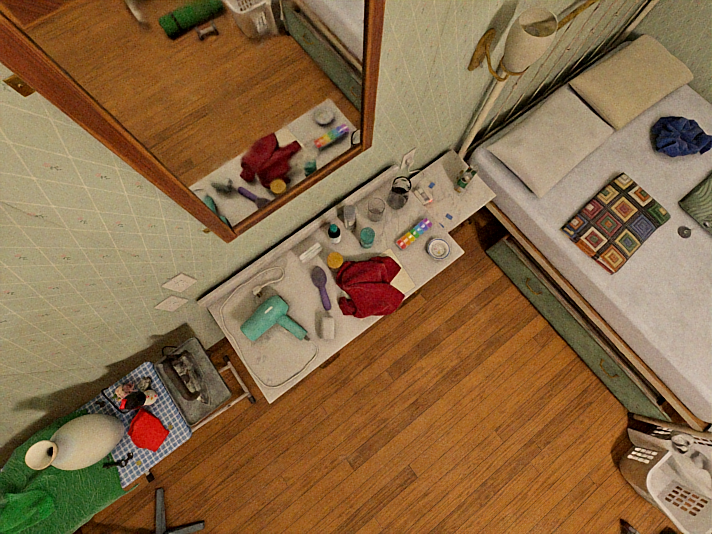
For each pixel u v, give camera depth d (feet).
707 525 5.405
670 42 6.139
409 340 6.978
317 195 3.960
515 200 5.601
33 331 2.675
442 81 3.620
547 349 6.919
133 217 2.349
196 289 3.955
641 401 5.925
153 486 6.325
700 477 5.675
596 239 5.272
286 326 4.020
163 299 3.634
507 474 6.345
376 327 7.049
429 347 6.941
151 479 6.268
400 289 4.312
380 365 6.855
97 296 2.834
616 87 5.573
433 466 6.386
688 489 6.001
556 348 6.923
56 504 3.730
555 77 6.399
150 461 3.837
